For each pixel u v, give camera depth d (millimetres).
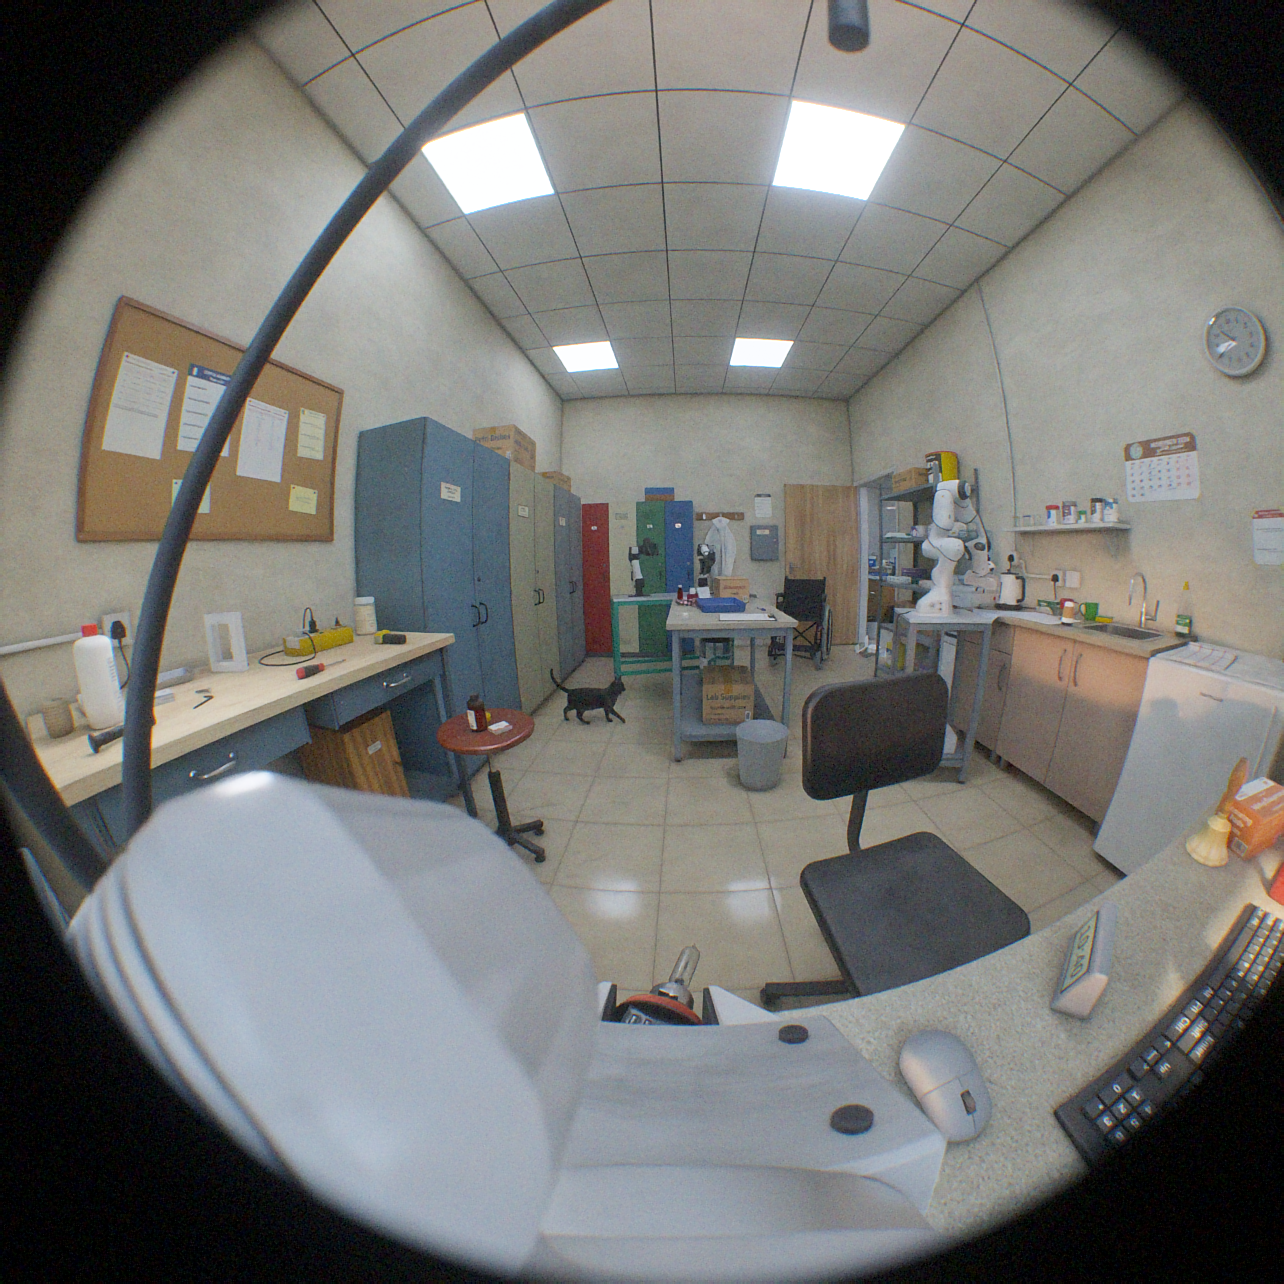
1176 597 879
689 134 1102
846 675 3514
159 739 279
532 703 2671
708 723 2202
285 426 975
